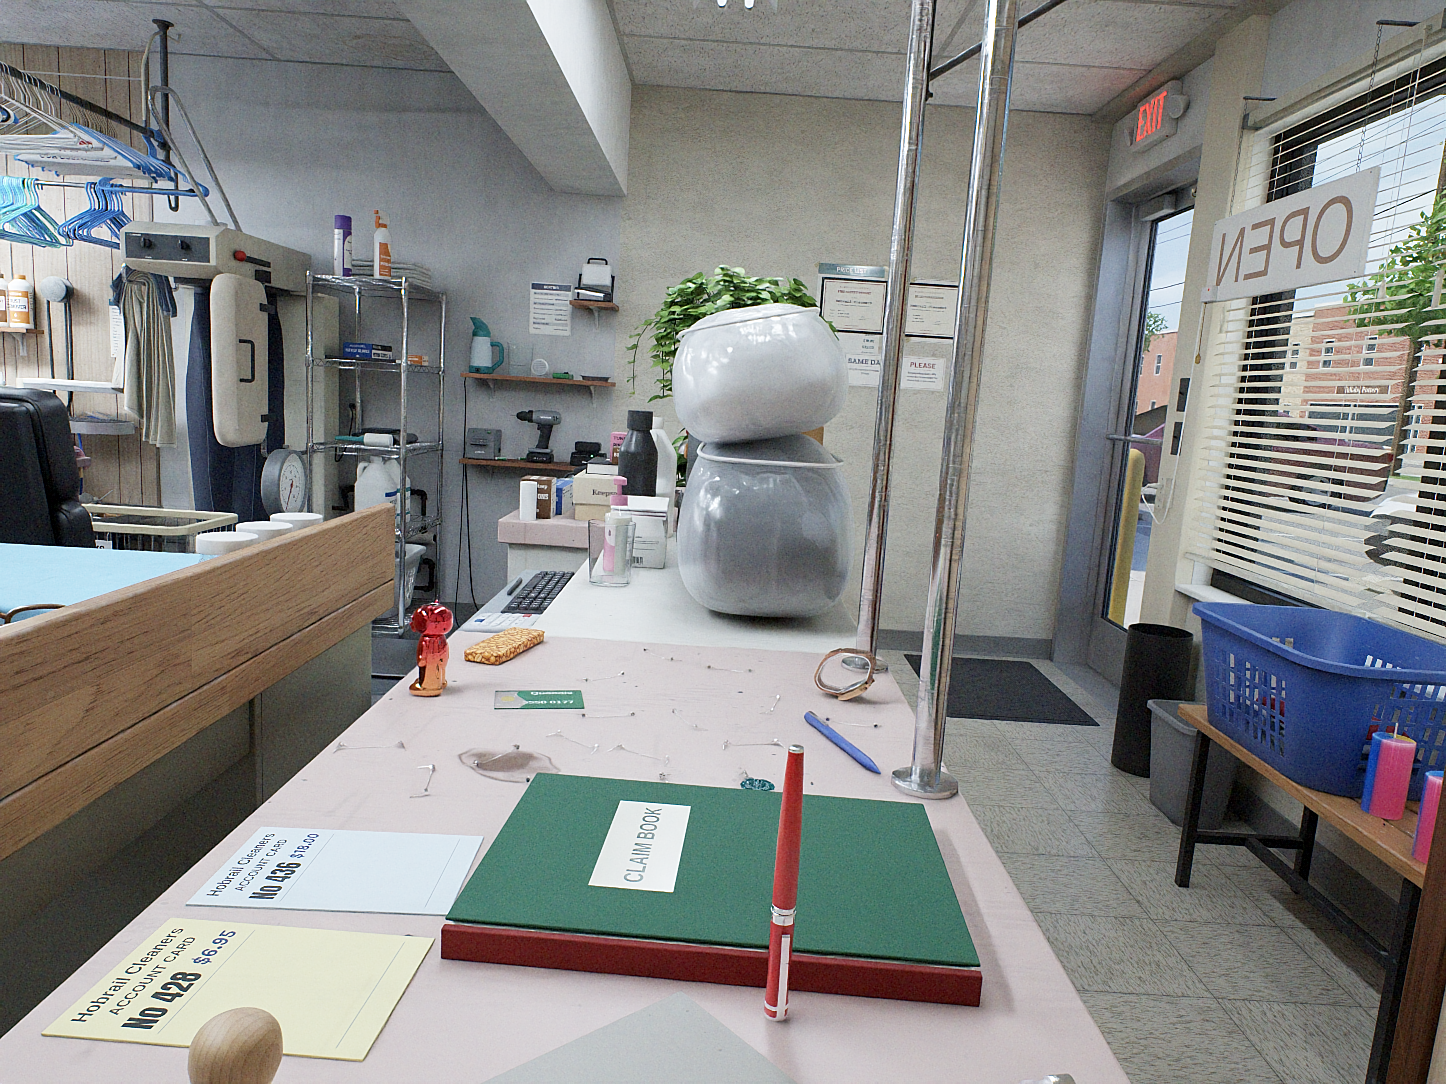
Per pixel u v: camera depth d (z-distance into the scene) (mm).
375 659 3687
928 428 4494
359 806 702
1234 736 2234
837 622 1374
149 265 3489
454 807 710
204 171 4315
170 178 3601
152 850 979
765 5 3289
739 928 536
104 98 4267
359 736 835
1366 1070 1810
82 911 990
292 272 4064
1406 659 2173
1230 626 2180
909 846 648
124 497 4544
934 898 582
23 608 881
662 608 1391
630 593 1478
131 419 4487
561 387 4465
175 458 4516
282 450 3599
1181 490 3313
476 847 649
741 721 935
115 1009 466
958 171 4316
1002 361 4446
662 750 848
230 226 4352
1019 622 4639
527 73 2672
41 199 4334
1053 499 4546
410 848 642
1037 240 4362
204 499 4035
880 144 4298
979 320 736
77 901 988
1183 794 2814
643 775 791
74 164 3418
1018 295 4400
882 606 4627
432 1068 442
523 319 4417
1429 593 2193
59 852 683
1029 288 4395
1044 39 3434
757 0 3252
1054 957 565
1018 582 4609
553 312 4408
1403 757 1824
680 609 1392
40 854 664
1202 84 3473
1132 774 3230
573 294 4399
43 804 626
